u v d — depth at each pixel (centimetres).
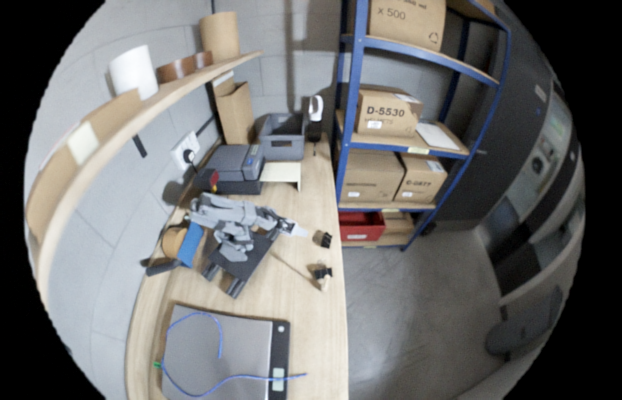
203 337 38.4
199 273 53.3
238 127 81.0
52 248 5.6
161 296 45.7
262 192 77.7
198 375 30.7
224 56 55.3
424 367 85.4
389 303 123.8
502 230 159.3
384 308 121.6
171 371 29.5
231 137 84.6
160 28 33.3
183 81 30.4
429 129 88.5
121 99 16.2
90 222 24.9
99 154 12.5
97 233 26.9
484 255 141.3
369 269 144.0
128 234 37.6
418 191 102.2
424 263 144.1
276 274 54.5
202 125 75.4
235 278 50.2
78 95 15.6
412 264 144.5
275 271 55.1
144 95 25.0
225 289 50.5
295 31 70.2
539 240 126.0
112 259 30.8
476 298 113.7
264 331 41.2
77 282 17.8
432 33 41.7
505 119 69.8
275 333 41.3
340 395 30.7
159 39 35.5
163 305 44.5
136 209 41.2
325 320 45.2
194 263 55.5
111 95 26.3
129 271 36.2
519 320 56.3
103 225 29.0
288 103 100.3
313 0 57.5
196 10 46.1
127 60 18.0
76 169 10.7
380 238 147.9
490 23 29.7
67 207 8.4
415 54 47.0
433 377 77.6
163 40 37.4
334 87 92.4
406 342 101.7
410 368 87.4
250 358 36.0
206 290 49.7
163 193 53.5
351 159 97.9
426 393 69.5
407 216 149.1
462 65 44.9
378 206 108.8
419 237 162.5
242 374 32.9
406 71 80.7
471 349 83.7
